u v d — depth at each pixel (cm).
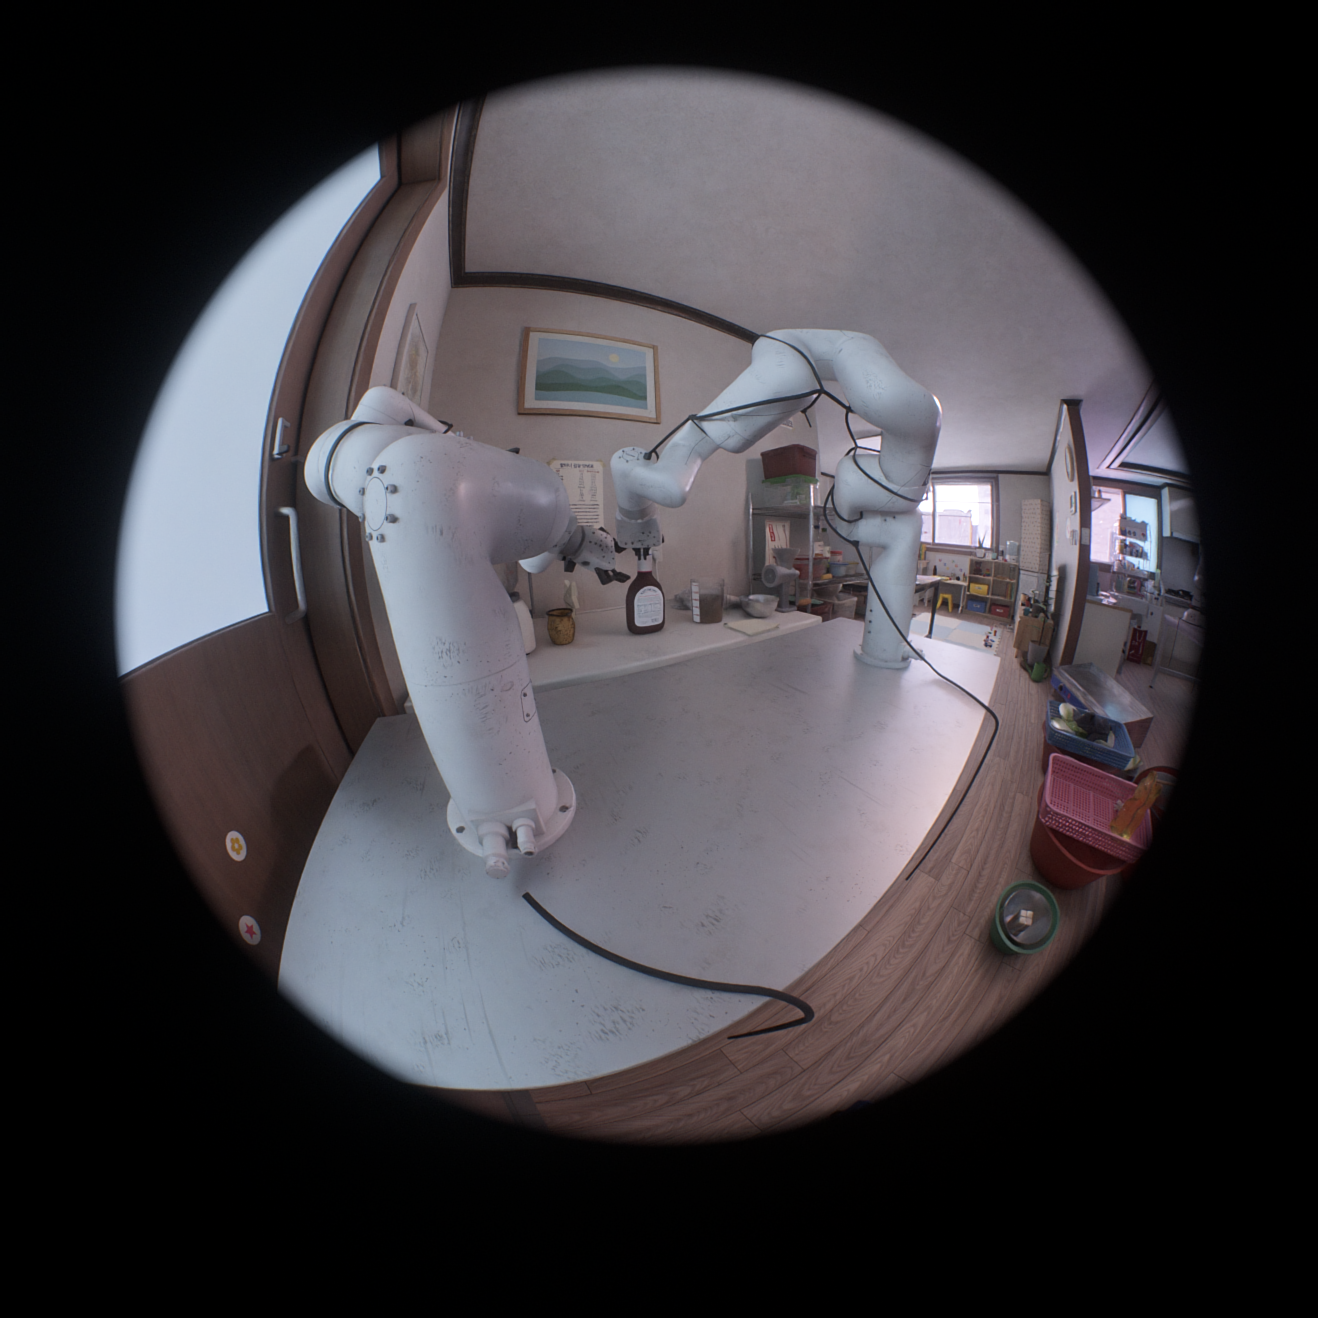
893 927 39.1
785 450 127.2
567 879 16.5
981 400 124.7
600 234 59.7
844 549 187.9
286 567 27.0
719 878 16.6
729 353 130.4
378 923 8.0
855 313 93.1
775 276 80.9
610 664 67.3
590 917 13.5
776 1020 24.0
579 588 120.1
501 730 17.9
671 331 114.1
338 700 36.0
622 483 51.3
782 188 32.9
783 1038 18.5
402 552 13.1
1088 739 38.8
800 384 26.7
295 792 19.0
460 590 15.2
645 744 33.8
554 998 7.3
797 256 65.7
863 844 16.8
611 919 13.5
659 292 98.6
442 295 59.4
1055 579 163.4
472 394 85.5
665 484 47.2
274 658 22.5
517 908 13.3
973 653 46.5
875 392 22.8
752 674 50.9
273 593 23.6
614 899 15.1
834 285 77.6
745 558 156.6
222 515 12.1
